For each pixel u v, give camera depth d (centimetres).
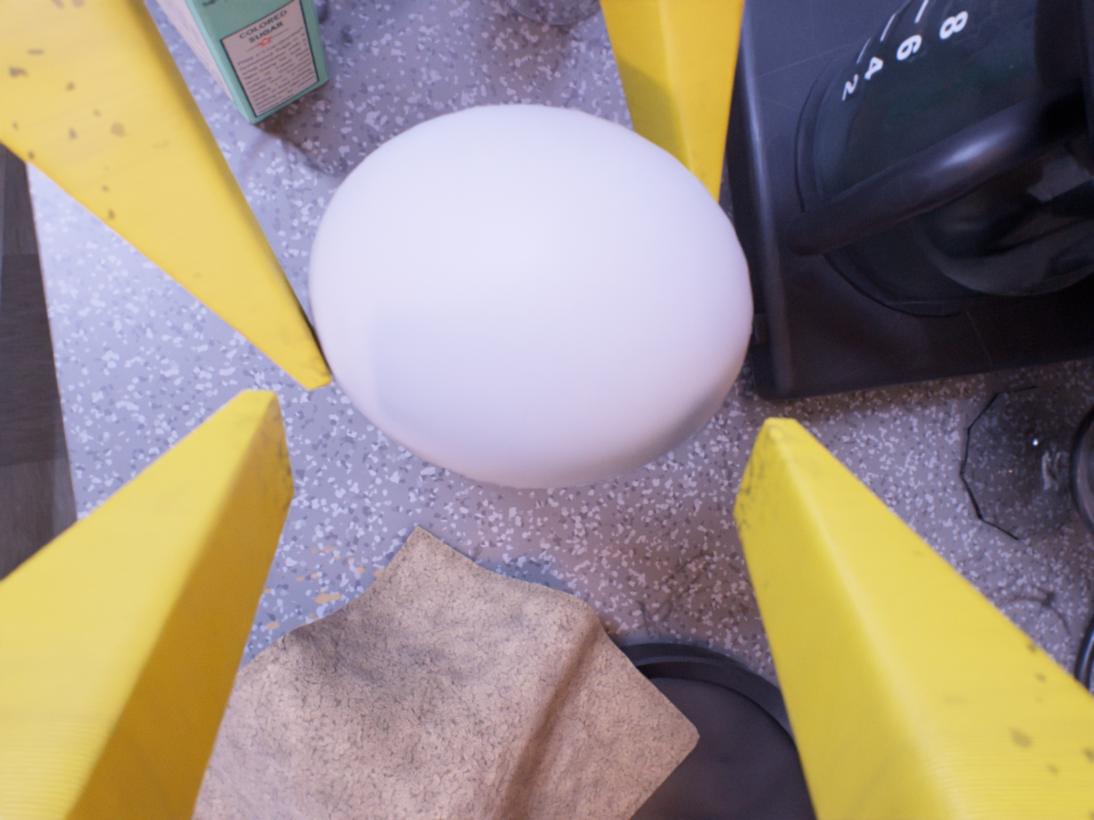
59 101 9.3
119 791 5.5
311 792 24.6
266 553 8.8
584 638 29.3
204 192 10.3
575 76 33.9
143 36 9.4
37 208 29.2
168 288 30.2
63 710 5.4
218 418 8.4
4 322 109.2
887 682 6.5
